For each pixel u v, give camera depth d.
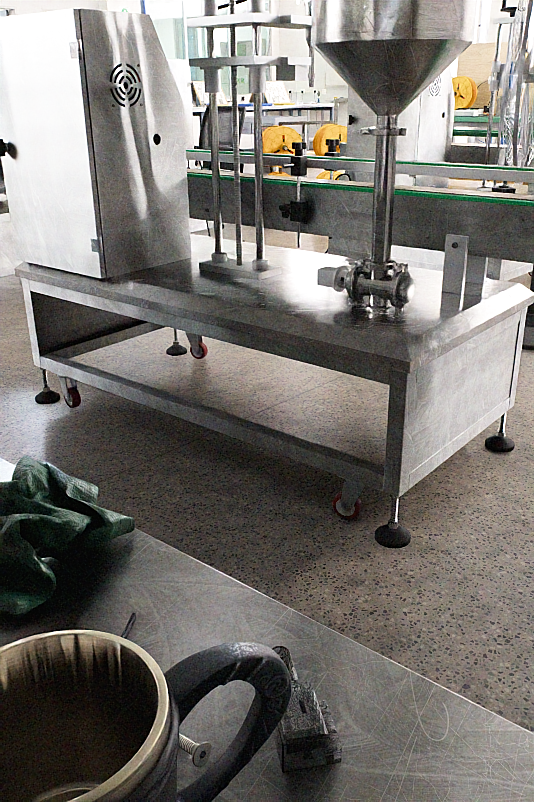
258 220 2.132
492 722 0.394
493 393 2.077
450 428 1.892
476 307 1.871
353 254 4.190
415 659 1.435
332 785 0.360
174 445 2.313
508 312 1.972
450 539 1.815
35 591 0.494
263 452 2.262
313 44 1.613
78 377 2.458
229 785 0.360
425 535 1.832
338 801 0.352
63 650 0.315
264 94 9.780
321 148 5.640
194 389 2.745
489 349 1.970
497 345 2.009
